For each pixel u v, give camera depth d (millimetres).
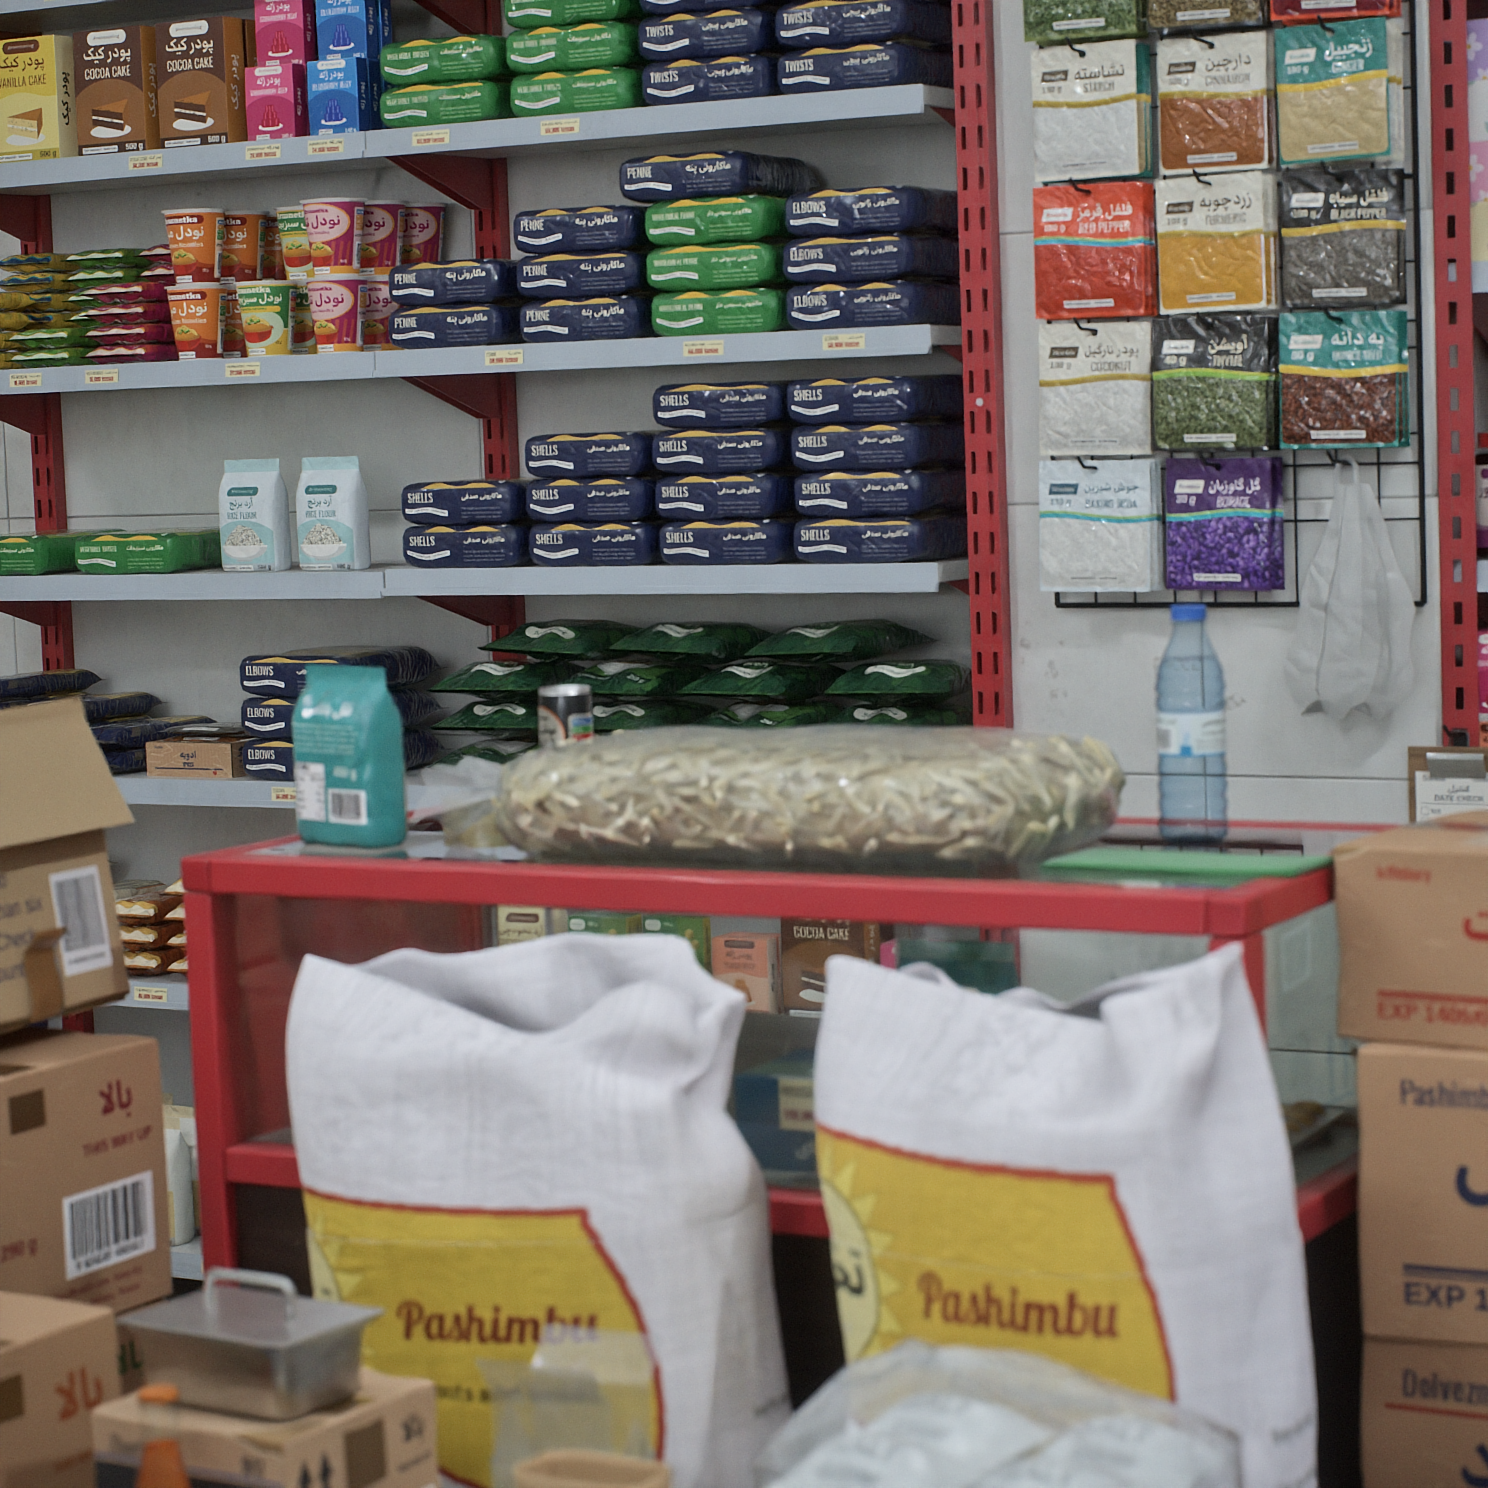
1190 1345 2498
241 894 3339
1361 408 4074
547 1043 2853
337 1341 2591
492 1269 2793
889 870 4887
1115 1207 2492
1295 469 4181
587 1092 2771
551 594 5110
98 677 5466
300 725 3355
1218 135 4140
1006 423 4372
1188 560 4203
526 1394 2792
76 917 3324
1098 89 4189
